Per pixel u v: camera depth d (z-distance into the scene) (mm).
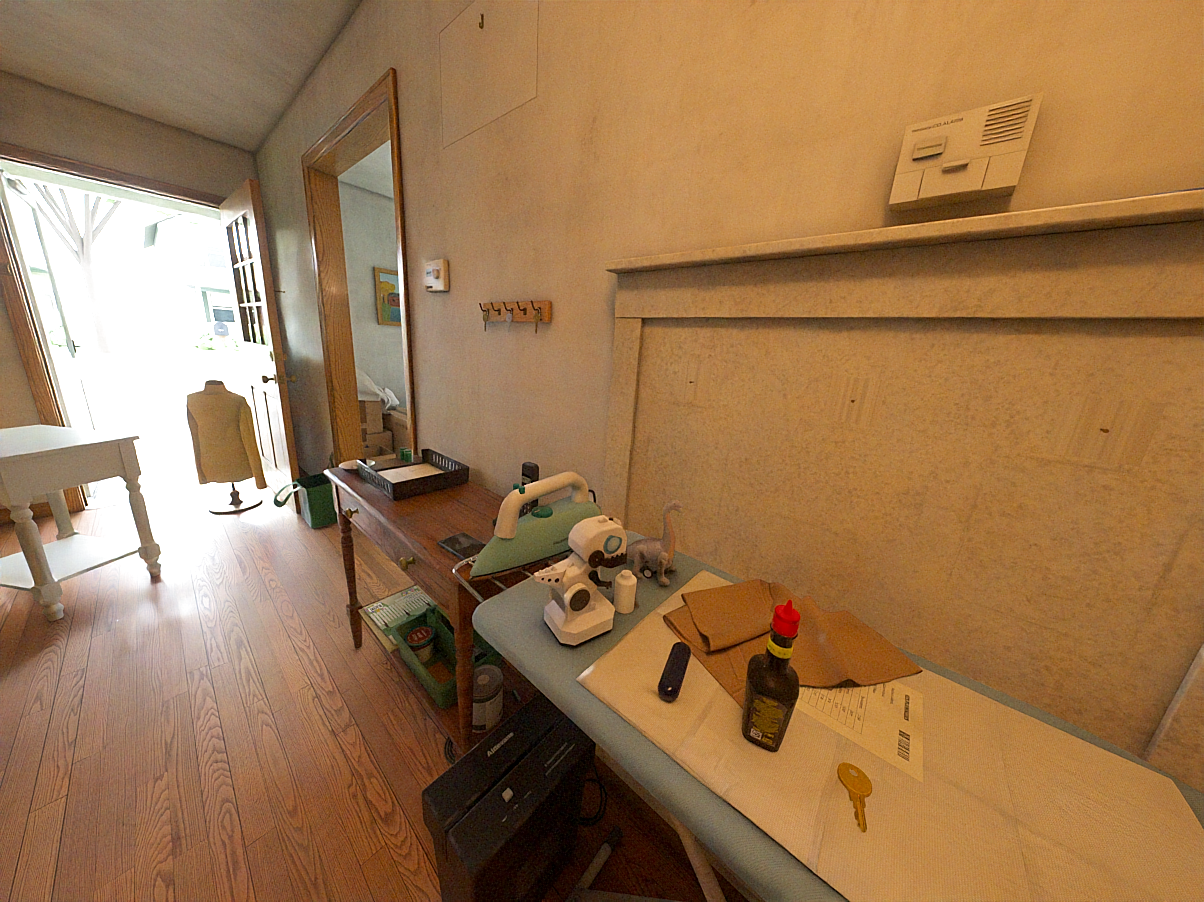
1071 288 414
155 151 2358
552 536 692
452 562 828
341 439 2387
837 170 558
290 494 2314
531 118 935
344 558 1400
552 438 1057
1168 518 403
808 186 584
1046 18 419
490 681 1056
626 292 789
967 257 462
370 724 1221
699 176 690
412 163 1328
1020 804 333
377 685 1358
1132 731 440
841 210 562
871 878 277
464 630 844
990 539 495
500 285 1108
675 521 809
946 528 522
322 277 2148
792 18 567
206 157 2519
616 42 758
